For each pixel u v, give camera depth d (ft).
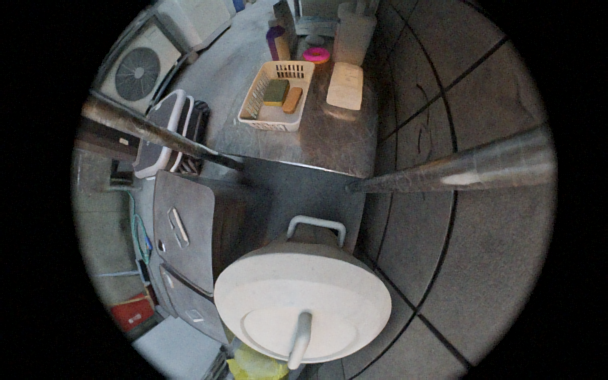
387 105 1.359
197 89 1.900
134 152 0.828
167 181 0.626
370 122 1.247
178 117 1.077
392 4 0.621
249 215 1.107
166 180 0.627
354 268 0.524
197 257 0.593
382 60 1.450
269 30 0.720
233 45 2.015
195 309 0.538
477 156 0.178
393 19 0.794
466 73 0.259
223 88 1.883
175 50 1.195
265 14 2.196
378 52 1.590
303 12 1.537
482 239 0.227
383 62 1.419
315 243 0.804
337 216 1.729
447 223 0.453
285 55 1.072
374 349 0.443
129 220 1.580
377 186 0.840
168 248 0.588
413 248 0.656
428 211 0.617
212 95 1.874
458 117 0.404
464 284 0.223
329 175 1.767
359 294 0.464
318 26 1.302
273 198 1.742
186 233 0.603
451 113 0.452
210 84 1.901
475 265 0.214
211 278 0.565
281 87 1.148
